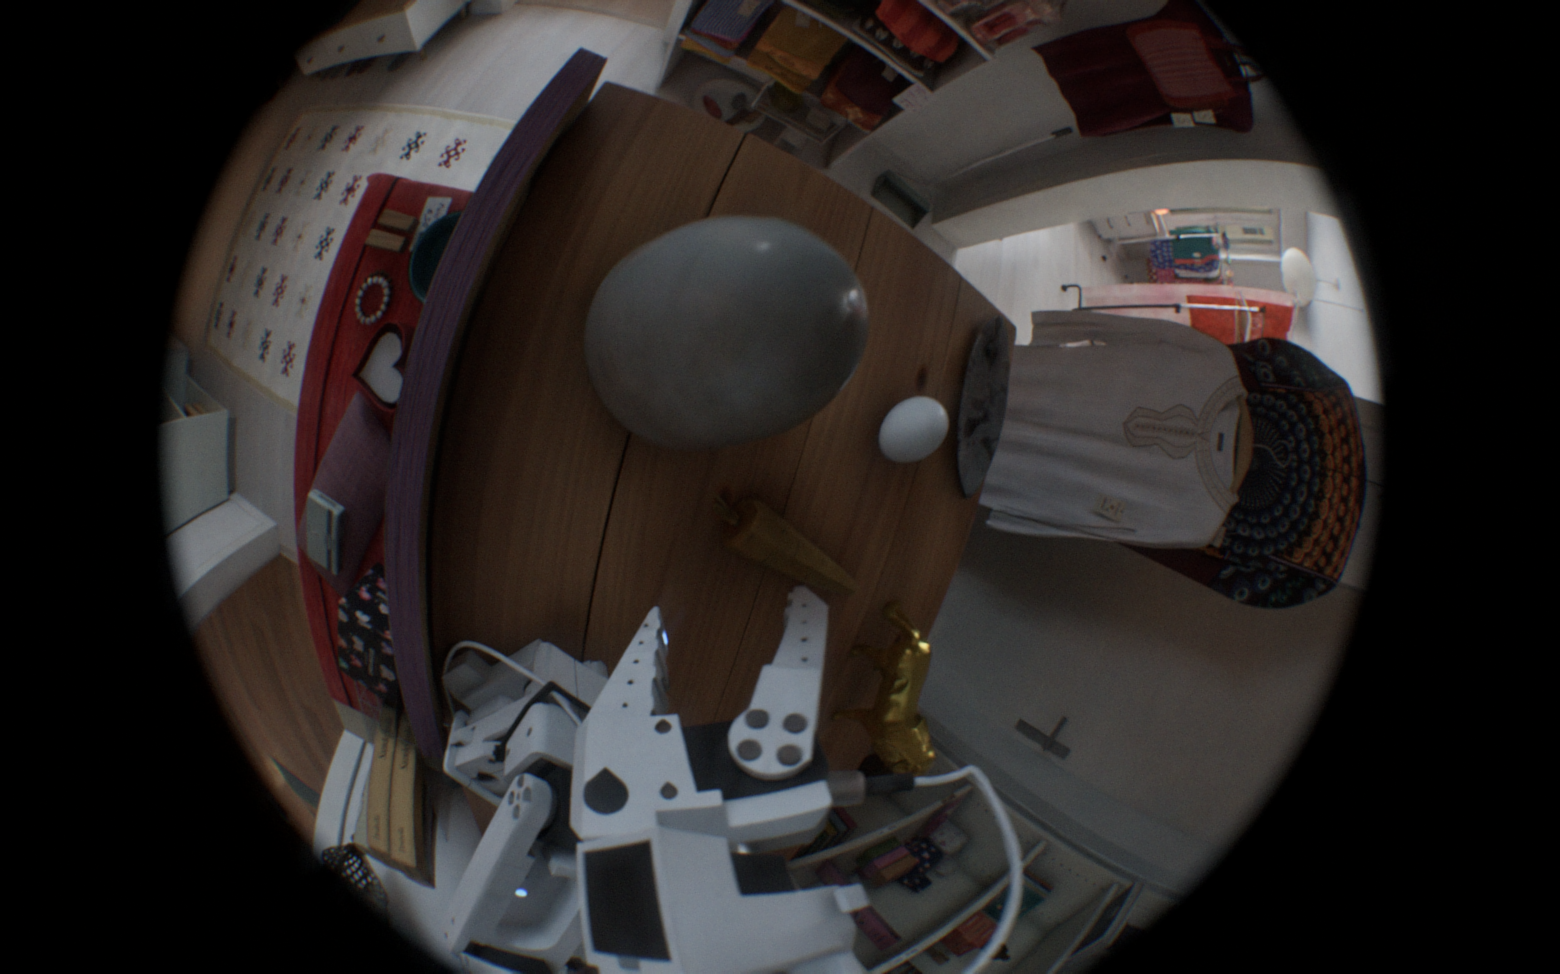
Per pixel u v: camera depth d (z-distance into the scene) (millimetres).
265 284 385
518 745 97
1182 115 316
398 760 140
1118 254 3062
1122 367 671
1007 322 328
